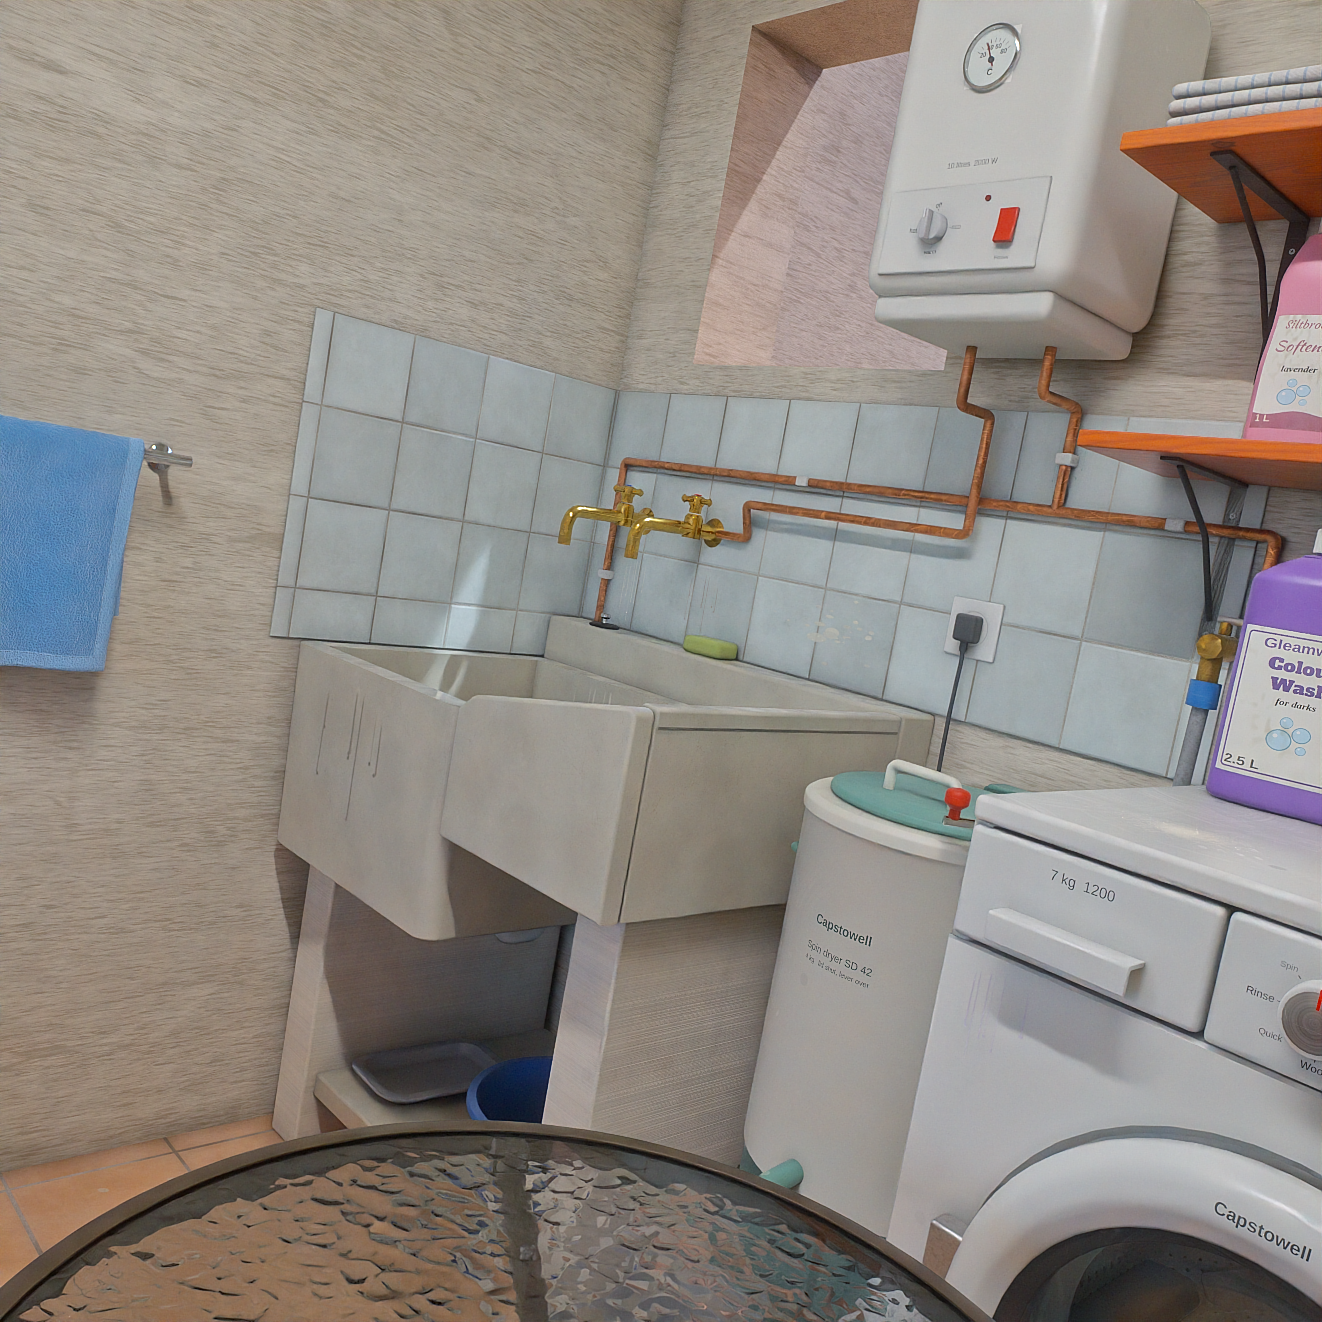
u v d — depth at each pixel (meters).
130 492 1.687
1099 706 1.578
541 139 2.115
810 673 1.939
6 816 1.740
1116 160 1.395
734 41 2.156
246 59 1.758
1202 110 1.272
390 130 1.926
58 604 1.646
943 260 1.475
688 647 2.052
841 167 2.632
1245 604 1.456
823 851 1.361
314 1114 2.040
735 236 2.197
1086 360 1.625
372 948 2.053
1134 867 0.908
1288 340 1.299
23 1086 1.832
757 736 1.504
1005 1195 0.932
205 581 1.868
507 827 1.518
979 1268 0.933
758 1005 1.662
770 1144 1.391
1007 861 0.984
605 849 1.378
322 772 1.886
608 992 1.466
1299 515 1.417
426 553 2.115
